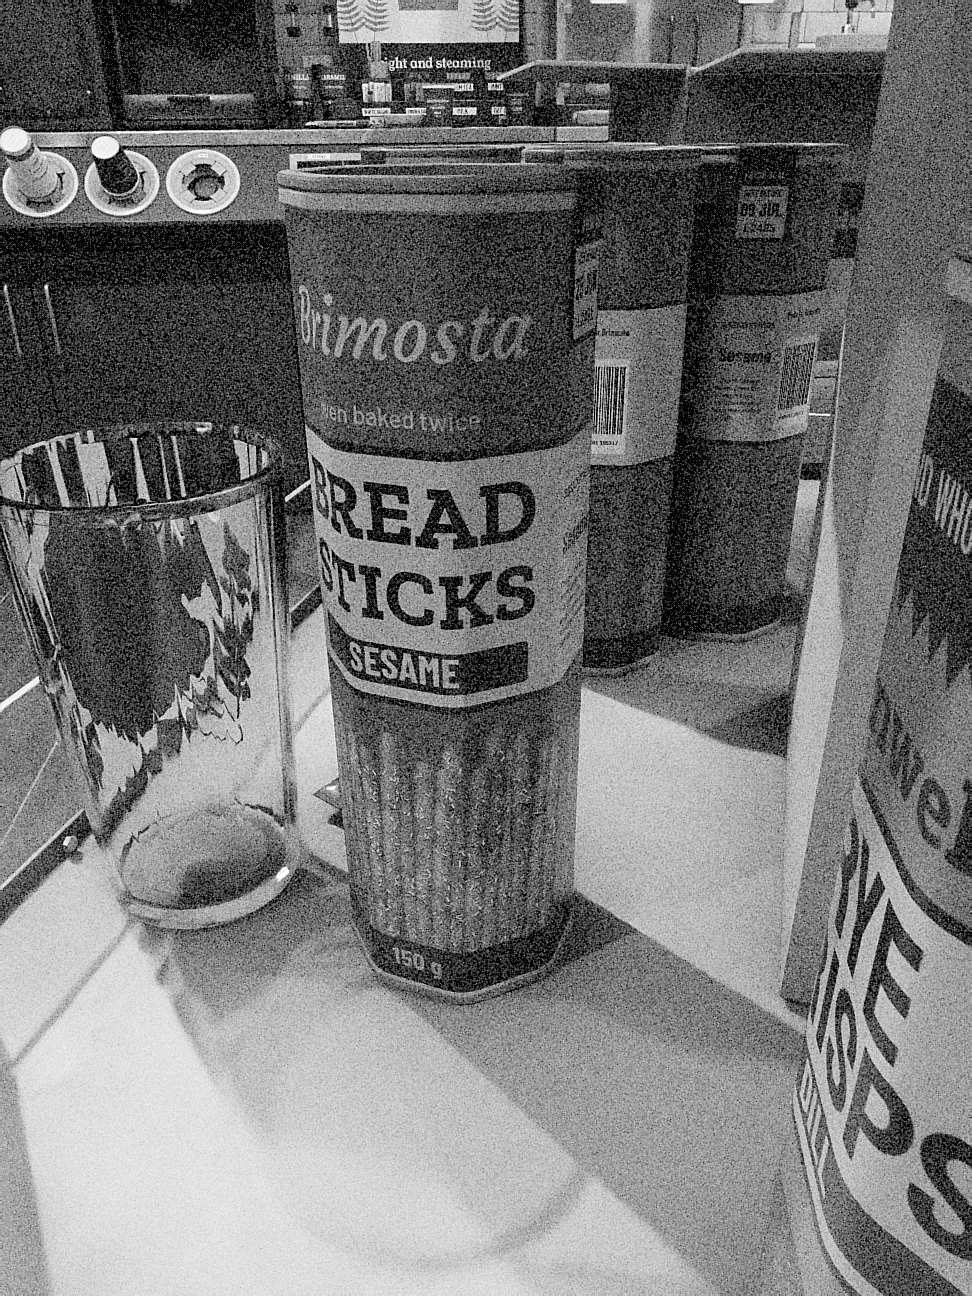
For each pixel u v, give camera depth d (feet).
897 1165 0.406
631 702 1.573
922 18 0.817
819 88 2.862
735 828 1.290
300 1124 0.914
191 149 7.517
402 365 0.739
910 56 0.878
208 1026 1.014
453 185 0.672
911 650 0.374
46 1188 0.861
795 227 1.436
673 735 1.487
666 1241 0.815
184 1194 0.855
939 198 0.674
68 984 1.066
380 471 0.786
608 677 1.644
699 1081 0.951
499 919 0.999
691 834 1.280
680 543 1.703
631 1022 1.014
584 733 1.494
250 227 7.497
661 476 1.526
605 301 1.371
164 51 8.274
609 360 1.407
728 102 2.860
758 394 1.548
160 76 8.354
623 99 3.596
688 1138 0.898
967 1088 0.367
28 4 7.659
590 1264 0.799
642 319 1.383
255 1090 0.947
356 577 0.840
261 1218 0.836
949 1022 0.364
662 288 1.381
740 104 2.865
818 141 2.927
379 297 0.722
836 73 2.848
